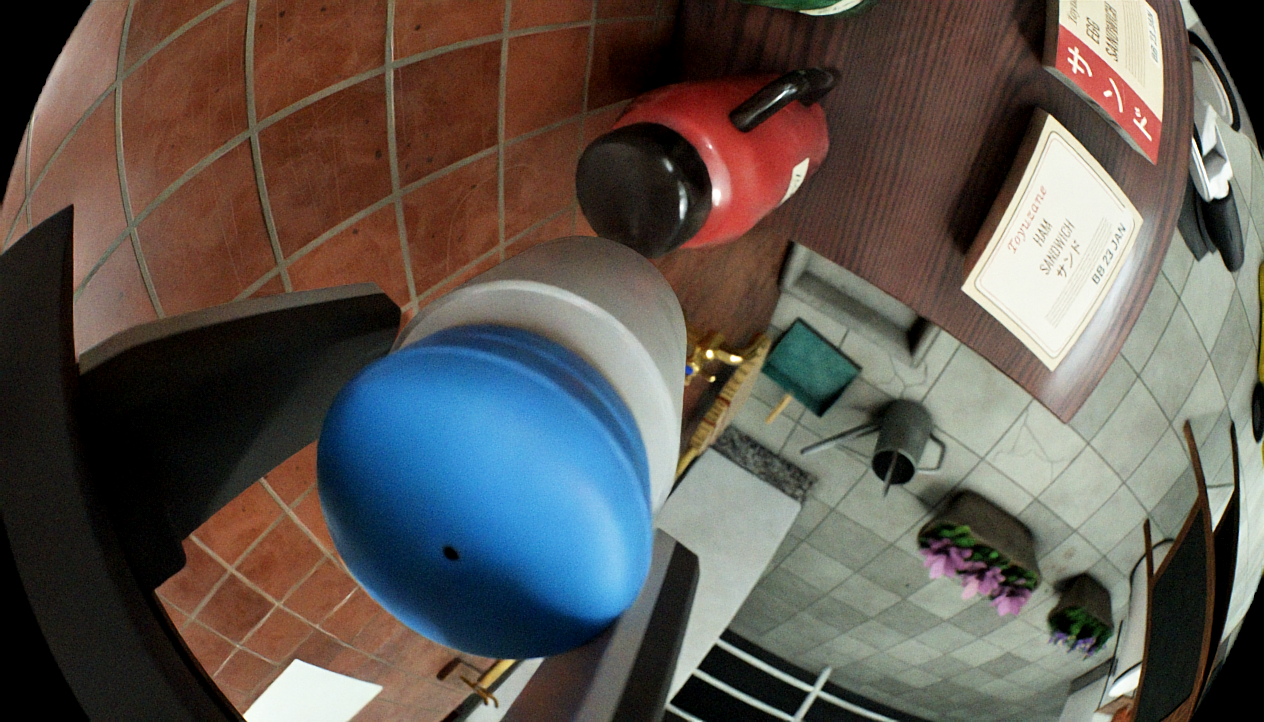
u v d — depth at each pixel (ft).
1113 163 0.517
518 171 0.981
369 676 1.418
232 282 0.514
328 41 0.436
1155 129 0.263
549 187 1.099
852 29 0.826
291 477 0.794
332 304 0.188
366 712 1.510
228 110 0.353
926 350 3.434
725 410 3.633
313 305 0.177
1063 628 3.014
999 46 0.598
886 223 1.088
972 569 3.739
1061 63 0.411
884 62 0.835
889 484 4.056
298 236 0.602
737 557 4.852
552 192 1.118
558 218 1.196
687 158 0.699
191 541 0.532
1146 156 0.348
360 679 1.360
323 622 1.045
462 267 0.998
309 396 0.184
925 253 1.061
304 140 0.515
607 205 0.783
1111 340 0.742
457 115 0.754
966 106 0.767
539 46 0.800
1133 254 0.581
